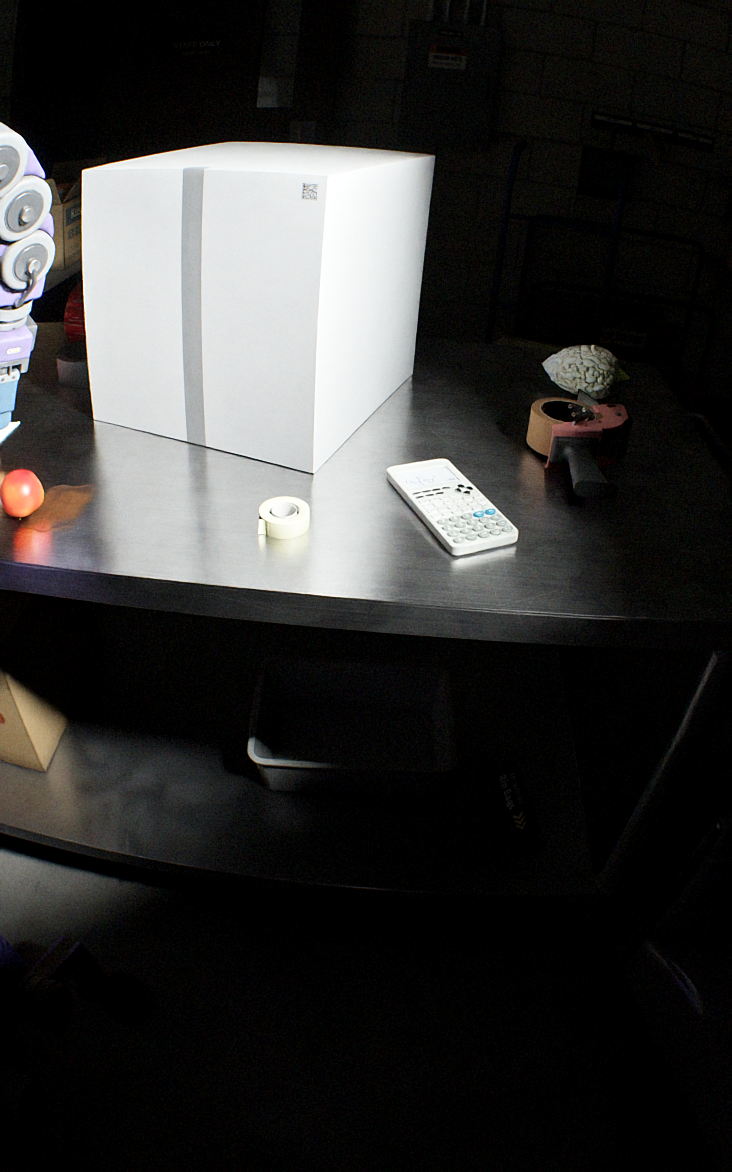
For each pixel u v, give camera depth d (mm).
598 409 1015
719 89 2687
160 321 857
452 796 1288
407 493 865
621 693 1903
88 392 1044
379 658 1572
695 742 917
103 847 1075
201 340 854
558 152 2886
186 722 1348
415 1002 1145
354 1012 1111
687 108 2749
